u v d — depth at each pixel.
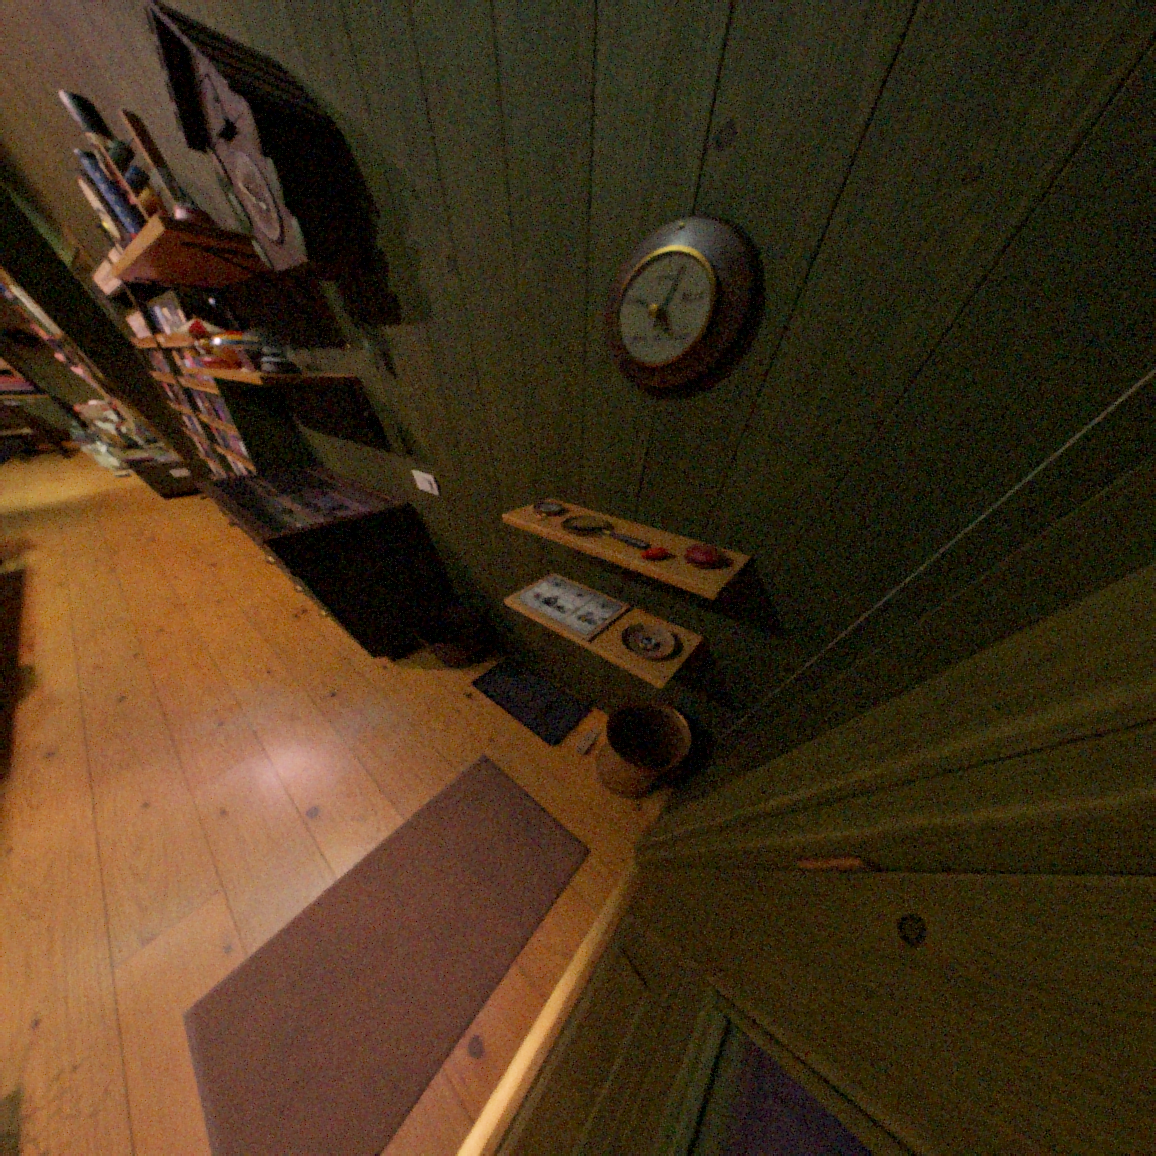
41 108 1.059
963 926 0.156
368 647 1.414
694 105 0.291
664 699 0.983
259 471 1.493
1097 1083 0.100
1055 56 0.200
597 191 0.365
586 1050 0.477
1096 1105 0.098
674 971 0.380
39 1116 0.614
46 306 2.314
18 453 4.507
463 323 0.583
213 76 0.453
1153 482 0.180
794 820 0.289
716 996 0.299
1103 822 0.119
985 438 0.307
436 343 0.652
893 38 0.224
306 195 0.528
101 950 0.787
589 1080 0.410
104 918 0.832
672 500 0.549
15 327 4.692
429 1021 0.712
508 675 1.515
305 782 1.112
